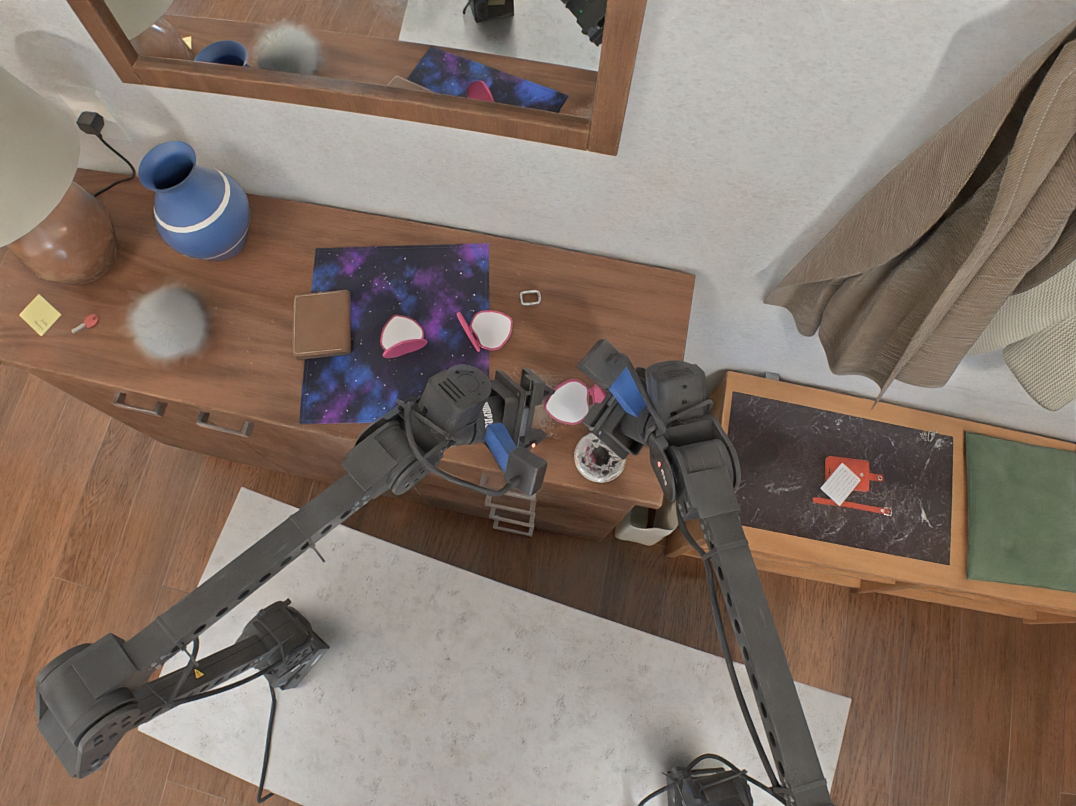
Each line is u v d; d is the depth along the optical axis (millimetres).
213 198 1009
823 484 1402
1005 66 642
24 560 1756
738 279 1155
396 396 1062
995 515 1346
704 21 686
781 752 588
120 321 1100
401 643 1124
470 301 1116
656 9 685
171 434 1556
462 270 1134
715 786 898
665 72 764
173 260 1138
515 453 784
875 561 1353
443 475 742
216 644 1116
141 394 1068
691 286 1133
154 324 1000
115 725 578
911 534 1370
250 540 1174
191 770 1600
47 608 1717
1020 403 1352
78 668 579
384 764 1062
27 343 1085
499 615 1141
